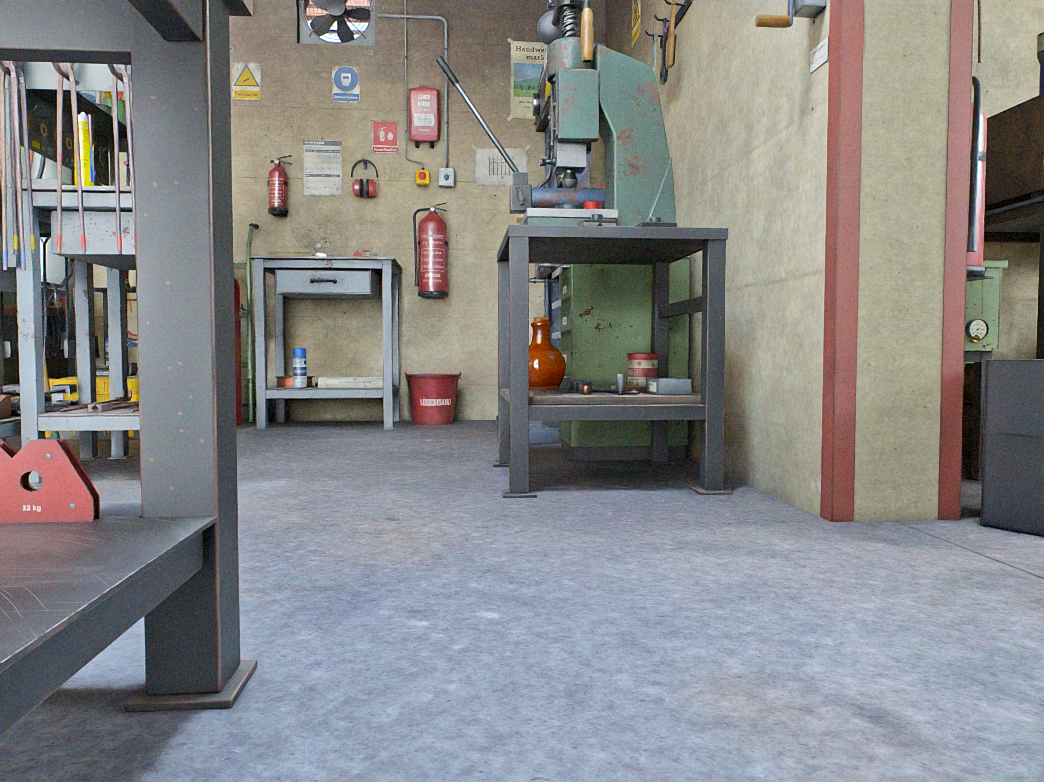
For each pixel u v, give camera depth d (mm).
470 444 3194
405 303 4285
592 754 729
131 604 643
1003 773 696
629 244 2176
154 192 805
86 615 565
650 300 2701
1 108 2050
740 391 2281
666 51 3072
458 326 4317
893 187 1703
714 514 1812
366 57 4204
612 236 2021
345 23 4289
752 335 2187
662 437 2626
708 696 852
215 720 796
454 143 4267
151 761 716
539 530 1648
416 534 1612
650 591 1227
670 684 883
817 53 1781
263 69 4160
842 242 1695
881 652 978
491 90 4271
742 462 2268
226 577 857
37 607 528
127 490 2125
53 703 835
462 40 4245
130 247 2265
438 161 4264
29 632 481
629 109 2244
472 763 713
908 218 1709
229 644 867
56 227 2244
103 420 2211
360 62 4203
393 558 1424
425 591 1227
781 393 1992
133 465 2597
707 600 1183
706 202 2586
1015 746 744
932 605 1160
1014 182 2359
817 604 1164
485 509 1869
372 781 683
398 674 910
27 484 803
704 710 819
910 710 819
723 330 2064
